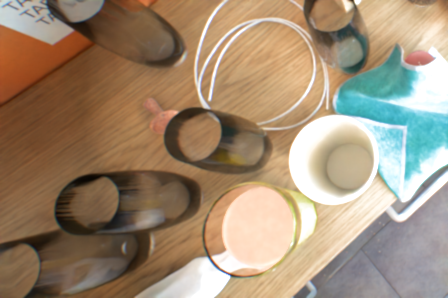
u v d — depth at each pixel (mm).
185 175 540
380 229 1389
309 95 565
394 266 1364
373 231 1387
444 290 1349
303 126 556
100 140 550
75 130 552
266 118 558
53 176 539
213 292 495
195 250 520
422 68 451
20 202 532
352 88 548
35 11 493
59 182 538
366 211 532
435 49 581
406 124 555
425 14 593
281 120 557
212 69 572
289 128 555
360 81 541
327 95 563
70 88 565
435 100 490
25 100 561
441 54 580
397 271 1361
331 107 562
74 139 550
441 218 1398
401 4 596
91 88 565
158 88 566
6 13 474
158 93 564
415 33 586
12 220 528
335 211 532
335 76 571
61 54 563
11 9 474
